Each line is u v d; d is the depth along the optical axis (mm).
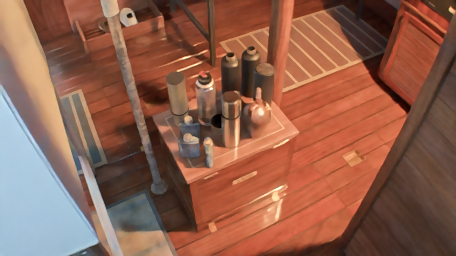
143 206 1910
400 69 2204
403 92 2243
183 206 1913
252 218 1864
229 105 1359
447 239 1039
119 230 1823
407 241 1239
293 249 1752
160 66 2621
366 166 2050
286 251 1747
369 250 1507
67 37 2892
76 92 2464
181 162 1513
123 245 1771
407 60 2116
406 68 2147
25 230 764
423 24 1898
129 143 2182
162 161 2097
